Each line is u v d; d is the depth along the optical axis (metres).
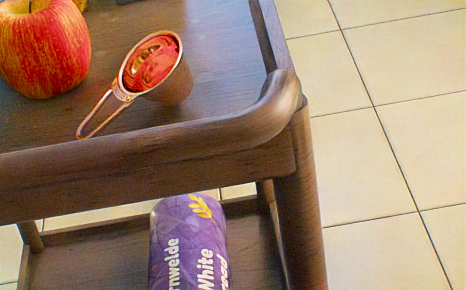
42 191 0.544
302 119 0.537
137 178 0.546
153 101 0.597
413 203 1.584
